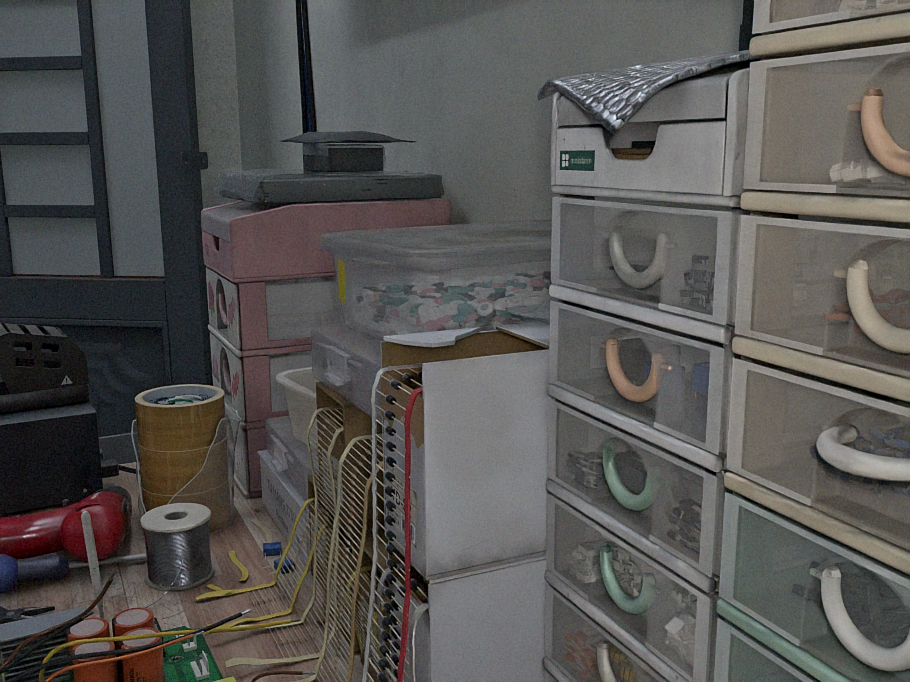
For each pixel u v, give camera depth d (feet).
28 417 3.351
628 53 2.655
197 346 6.255
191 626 2.562
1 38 6.122
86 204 6.270
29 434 3.315
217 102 7.341
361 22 4.643
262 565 2.936
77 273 6.388
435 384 1.758
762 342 1.255
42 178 6.283
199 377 6.301
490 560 1.888
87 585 2.809
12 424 3.281
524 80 3.211
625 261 1.615
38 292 6.366
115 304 6.290
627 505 1.654
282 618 2.602
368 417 2.306
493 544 1.884
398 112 4.304
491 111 3.457
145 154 6.126
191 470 3.098
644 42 2.583
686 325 1.433
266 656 2.408
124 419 6.533
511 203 3.381
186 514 2.851
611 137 1.782
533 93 3.164
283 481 3.072
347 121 4.985
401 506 1.921
